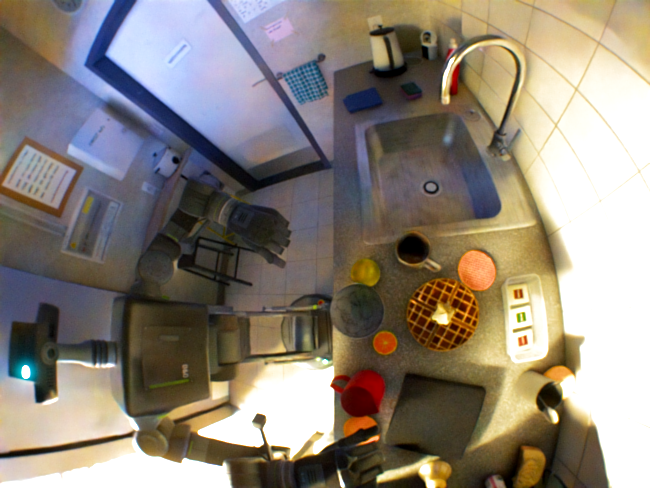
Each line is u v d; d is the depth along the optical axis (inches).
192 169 63.77
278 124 58.24
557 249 12.22
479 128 19.55
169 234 16.82
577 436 5.32
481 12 9.85
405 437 12.83
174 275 55.28
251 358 35.44
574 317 9.65
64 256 23.44
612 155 4.78
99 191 32.19
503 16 7.70
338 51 31.62
